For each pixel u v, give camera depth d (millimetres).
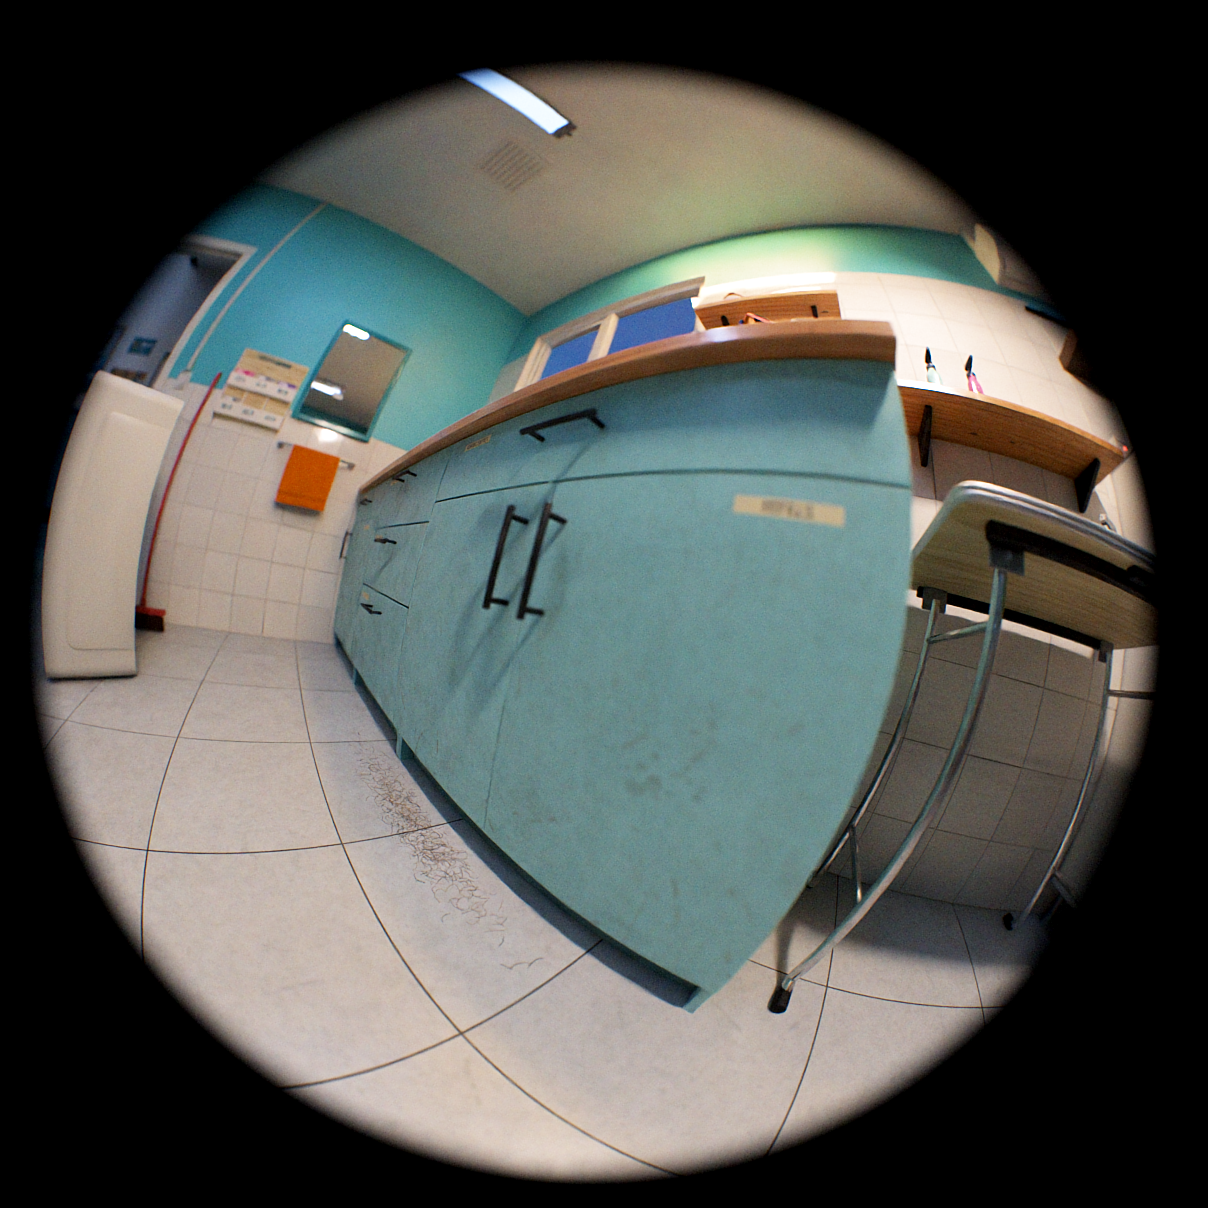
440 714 597
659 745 324
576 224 983
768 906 219
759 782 257
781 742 252
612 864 333
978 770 375
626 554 377
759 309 685
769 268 767
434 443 757
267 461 1023
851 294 573
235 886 186
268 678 853
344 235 666
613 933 312
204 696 535
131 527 274
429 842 515
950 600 436
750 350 280
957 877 318
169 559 695
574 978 293
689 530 332
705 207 719
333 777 575
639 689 346
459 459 697
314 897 268
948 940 193
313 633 1434
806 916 419
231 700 608
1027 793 248
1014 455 313
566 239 1108
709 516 319
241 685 711
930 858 394
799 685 250
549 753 412
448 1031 157
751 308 694
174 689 455
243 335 609
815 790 224
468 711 535
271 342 761
